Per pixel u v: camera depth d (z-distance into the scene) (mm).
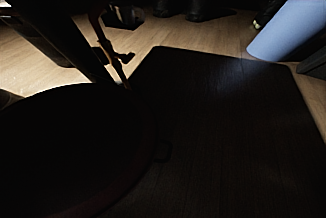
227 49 1185
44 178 145
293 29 827
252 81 910
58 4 277
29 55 973
